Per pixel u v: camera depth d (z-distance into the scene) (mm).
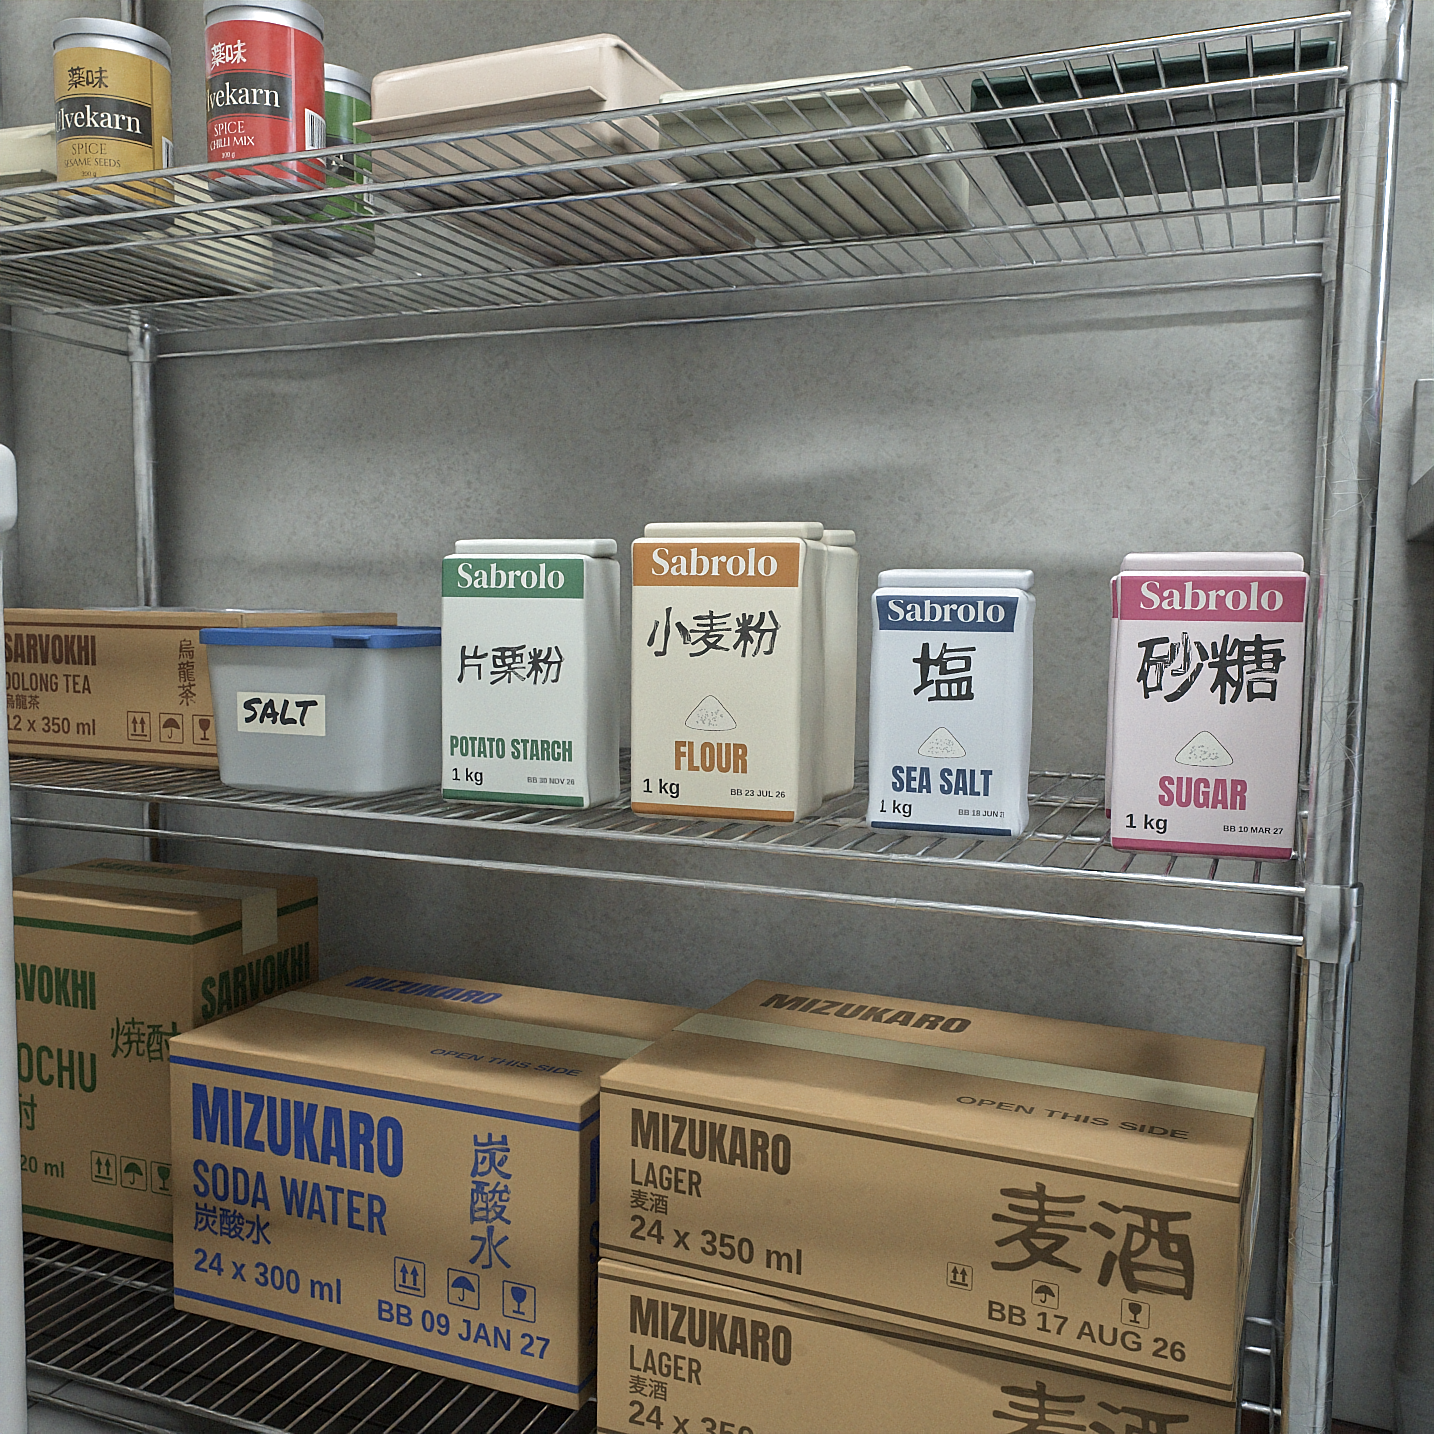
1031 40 1154
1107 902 1184
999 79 807
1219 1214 791
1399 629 1085
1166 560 778
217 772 1104
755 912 1305
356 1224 1063
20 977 1252
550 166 823
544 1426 1290
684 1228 933
